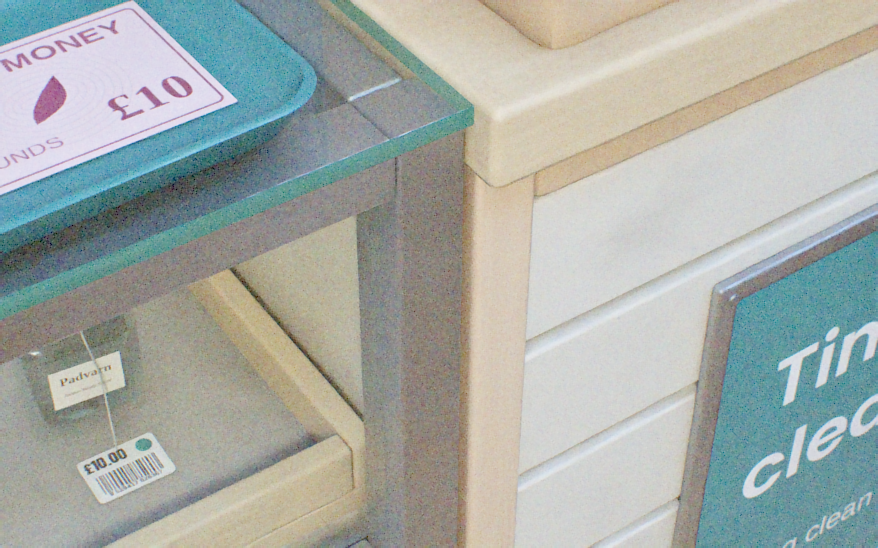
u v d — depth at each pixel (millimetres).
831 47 603
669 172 595
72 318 462
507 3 527
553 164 526
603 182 576
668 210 609
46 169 468
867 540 882
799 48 567
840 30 575
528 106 503
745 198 634
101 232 467
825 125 638
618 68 518
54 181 465
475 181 532
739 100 588
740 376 697
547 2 510
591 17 519
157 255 467
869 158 671
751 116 605
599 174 573
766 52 557
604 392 655
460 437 620
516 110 501
